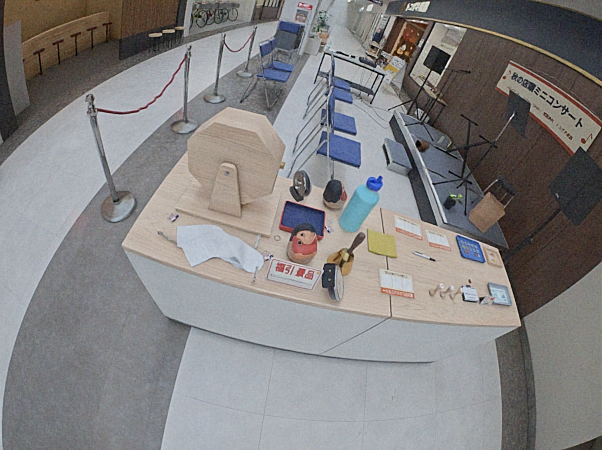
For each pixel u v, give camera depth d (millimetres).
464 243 1118
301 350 1230
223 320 985
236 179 686
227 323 1011
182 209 762
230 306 829
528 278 1958
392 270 872
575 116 1400
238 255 701
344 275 798
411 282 853
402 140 3389
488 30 2900
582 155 866
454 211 2264
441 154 3193
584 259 1247
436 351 1144
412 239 1016
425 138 3393
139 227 686
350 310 726
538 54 1848
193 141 626
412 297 810
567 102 1493
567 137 1566
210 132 602
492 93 3009
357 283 795
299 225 730
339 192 903
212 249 717
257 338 1139
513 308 924
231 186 706
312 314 781
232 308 842
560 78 1545
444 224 2064
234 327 1043
